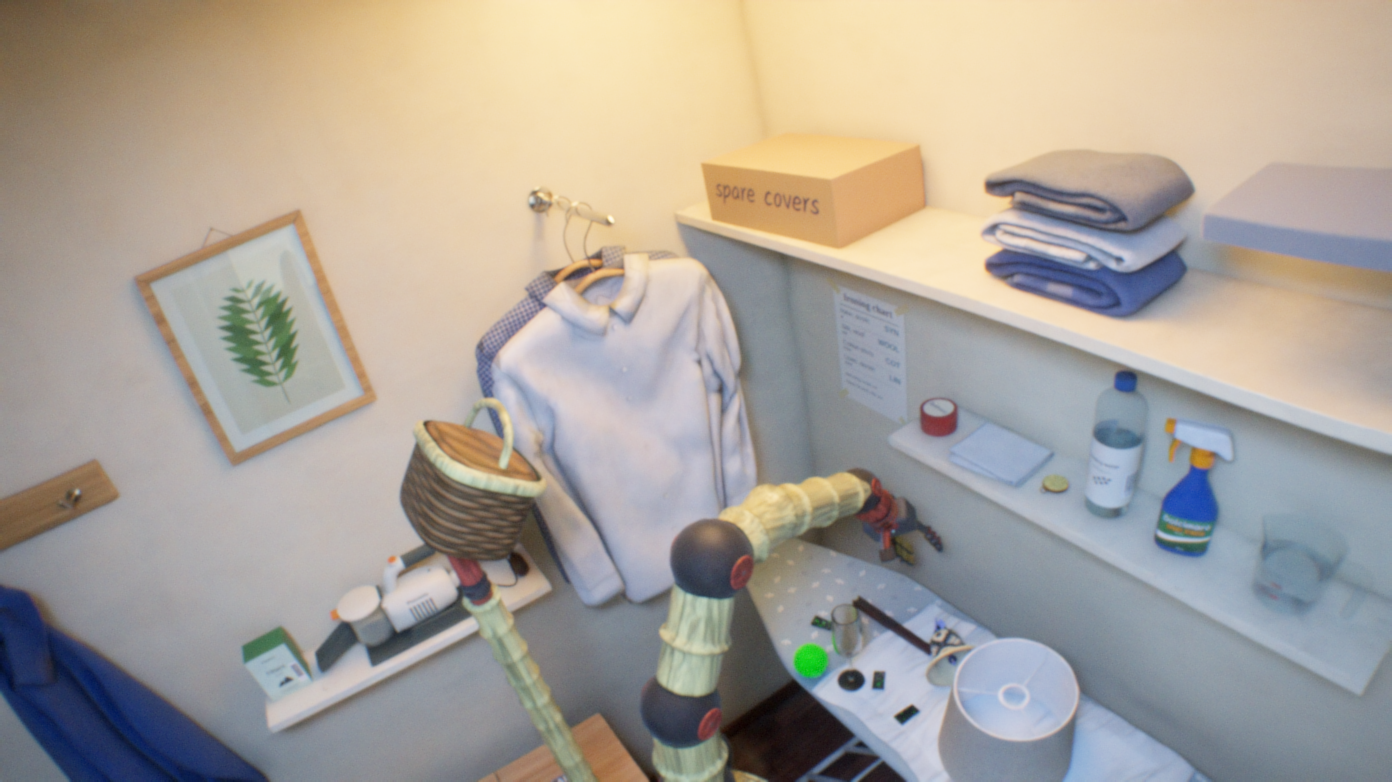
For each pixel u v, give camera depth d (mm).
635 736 2004
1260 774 1052
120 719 1087
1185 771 1039
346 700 1457
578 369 1324
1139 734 1116
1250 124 727
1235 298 770
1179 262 819
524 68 1251
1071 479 1136
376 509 1368
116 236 975
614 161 1407
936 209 1228
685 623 905
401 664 1310
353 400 1265
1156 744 1093
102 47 887
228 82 996
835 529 2040
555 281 1321
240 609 1267
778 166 1213
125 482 1086
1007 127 1037
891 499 1279
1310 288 740
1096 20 834
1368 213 540
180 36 936
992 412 1325
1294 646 765
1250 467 889
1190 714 1134
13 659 947
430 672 1554
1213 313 752
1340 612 789
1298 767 990
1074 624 1328
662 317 1358
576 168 1370
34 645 987
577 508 1377
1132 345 735
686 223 1485
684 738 899
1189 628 1076
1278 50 674
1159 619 1128
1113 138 891
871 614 1521
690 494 1546
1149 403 1007
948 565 1636
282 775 1422
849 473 1234
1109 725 1149
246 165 1054
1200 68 749
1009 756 1022
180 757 1140
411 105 1168
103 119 916
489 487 746
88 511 1049
